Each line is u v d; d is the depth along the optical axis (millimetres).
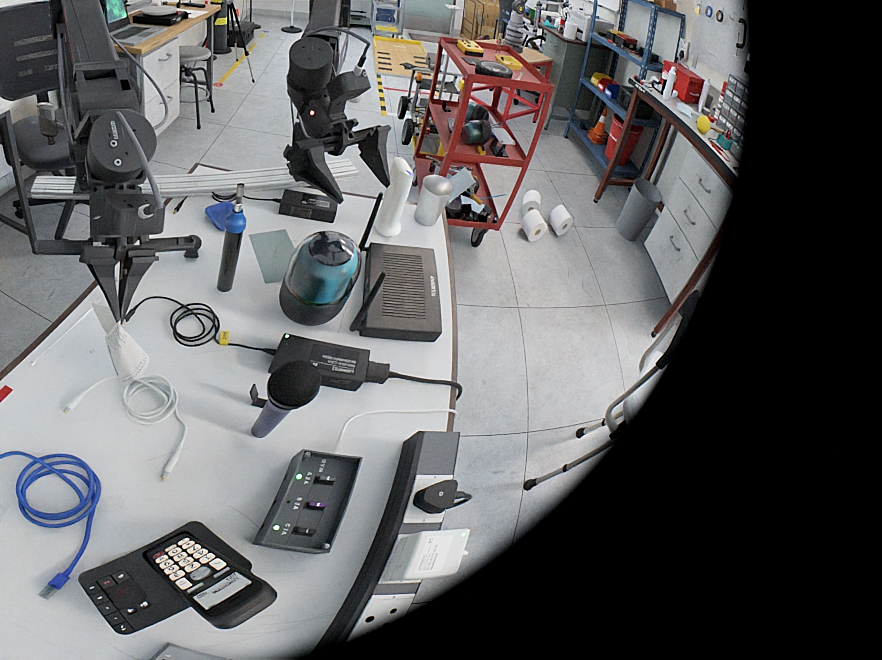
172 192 770
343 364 322
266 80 3324
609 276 456
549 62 1640
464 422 426
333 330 403
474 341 688
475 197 1147
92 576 114
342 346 349
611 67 1144
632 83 677
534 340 520
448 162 1094
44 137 1642
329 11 624
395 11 4532
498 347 602
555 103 1606
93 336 464
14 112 2067
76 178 799
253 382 356
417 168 1505
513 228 1075
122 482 242
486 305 798
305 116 503
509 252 966
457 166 1455
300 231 623
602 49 1228
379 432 224
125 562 132
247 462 245
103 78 461
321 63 464
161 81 2171
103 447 290
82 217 1824
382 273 347
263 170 799
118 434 308
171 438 296
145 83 2014
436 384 249
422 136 1587
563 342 412
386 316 371
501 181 1412
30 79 1898
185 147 2395
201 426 307
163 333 460
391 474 161
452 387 232
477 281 925
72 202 1770
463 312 829
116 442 297
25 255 1573
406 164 531
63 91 714
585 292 507
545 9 2204
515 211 1165
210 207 714
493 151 1034
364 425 243
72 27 523
